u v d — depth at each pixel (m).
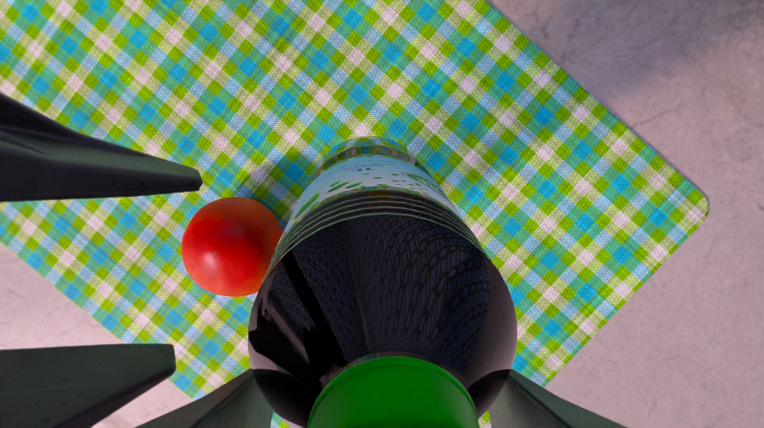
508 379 0.124
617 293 0.311
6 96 0.110
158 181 0.110
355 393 0.079
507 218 0.309
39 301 0.331
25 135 0.110
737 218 0.304
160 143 0.313
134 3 0.303
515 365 0.320
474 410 0.088
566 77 0.297
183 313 0.325
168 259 0.321
